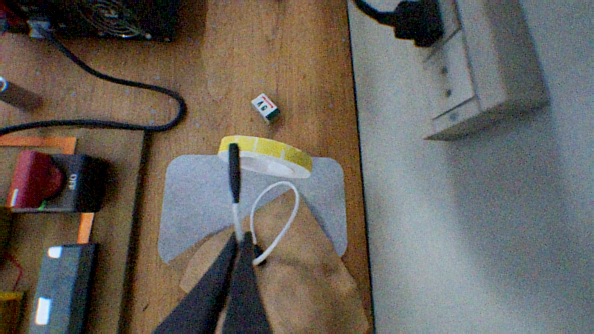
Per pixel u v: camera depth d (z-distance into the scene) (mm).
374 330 329
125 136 325
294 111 383
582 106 113
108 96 349
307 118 383
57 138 310
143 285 298
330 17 438
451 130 167
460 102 150
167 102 359
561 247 120
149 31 350
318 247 327
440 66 168
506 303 148
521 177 141
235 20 409
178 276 306
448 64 160
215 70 382
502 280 151
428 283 221
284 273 304
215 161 345
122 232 296
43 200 252
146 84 343
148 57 372
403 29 165
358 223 353
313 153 370
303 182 354
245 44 400
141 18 326
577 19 114
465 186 181
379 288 317
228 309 104
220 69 383
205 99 368
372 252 340
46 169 248
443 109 165
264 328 96
